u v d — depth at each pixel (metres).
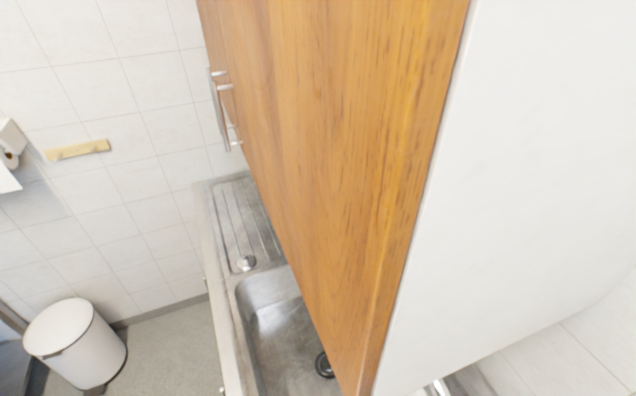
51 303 1.592
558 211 0.229
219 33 0.644
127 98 1.171
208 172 1.476
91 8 0.987
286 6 0.226
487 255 0.230
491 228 0.207
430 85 0.121
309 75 0.218
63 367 1.450
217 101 0.642
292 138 0.304
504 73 0.130
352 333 0.279
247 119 0.569
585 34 0.133
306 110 0.243
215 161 1.456
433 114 0.130
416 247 0.186
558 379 0.575
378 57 0.135
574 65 0.142
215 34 0.720
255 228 1.248
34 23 0.961
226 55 0.625
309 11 0.190
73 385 1.631
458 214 0.182
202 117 1.315
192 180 1.471
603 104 0.169
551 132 0.167
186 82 1.213
